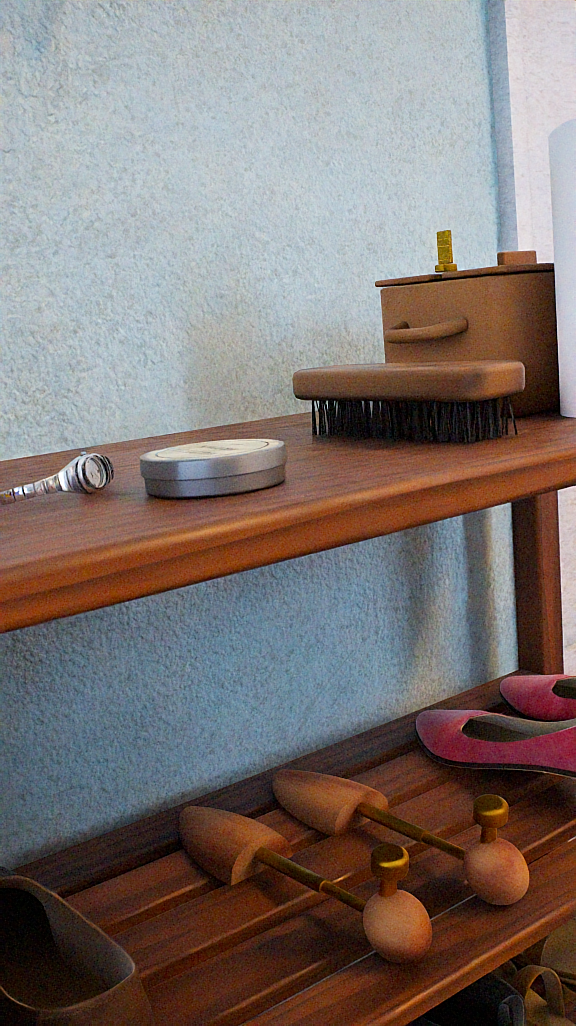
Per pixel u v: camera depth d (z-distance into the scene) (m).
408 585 0.991
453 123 0.962
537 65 1.001
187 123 0.795
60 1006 0.525
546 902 0.620
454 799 0.764
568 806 0.736
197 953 0.608
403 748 0.869
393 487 0.462
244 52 0.819
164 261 0.797
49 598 0.367
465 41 0.961
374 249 0.921
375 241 0.921
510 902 0.610
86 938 0.533
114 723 0.814
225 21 0.805
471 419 0.565
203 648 0.857
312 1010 0.541
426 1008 0.548
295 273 0.872
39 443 0.752
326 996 0.552
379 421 0.636
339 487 0.461
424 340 0.668
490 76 0.985
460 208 0.979
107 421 0.783
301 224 0.870
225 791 0.812
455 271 0.677
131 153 0.770
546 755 0.740
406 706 1.007
